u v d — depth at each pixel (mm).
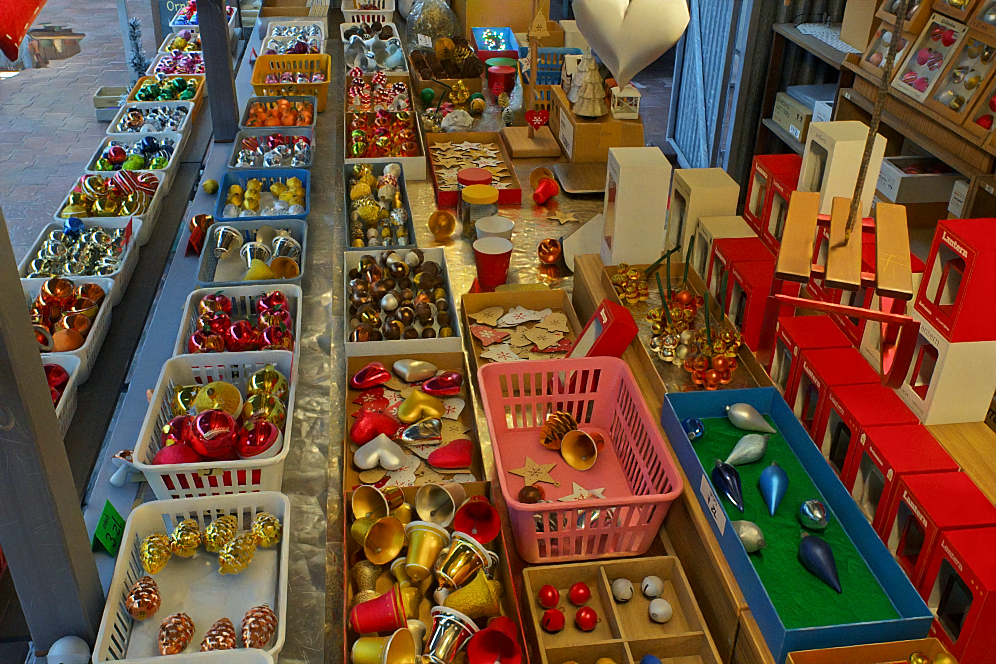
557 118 2380
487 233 1754
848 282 247
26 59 6427
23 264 1690
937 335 1001
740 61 4058
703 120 4509
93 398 1465
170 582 1052
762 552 994
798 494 1075
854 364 1127
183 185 2208
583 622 1012
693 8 4619
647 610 1051
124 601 1005
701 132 4497
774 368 1261
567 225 1951
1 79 6015
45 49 6661
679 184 1525
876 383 1097
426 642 1008
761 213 1502
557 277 1750
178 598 1031
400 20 3495
